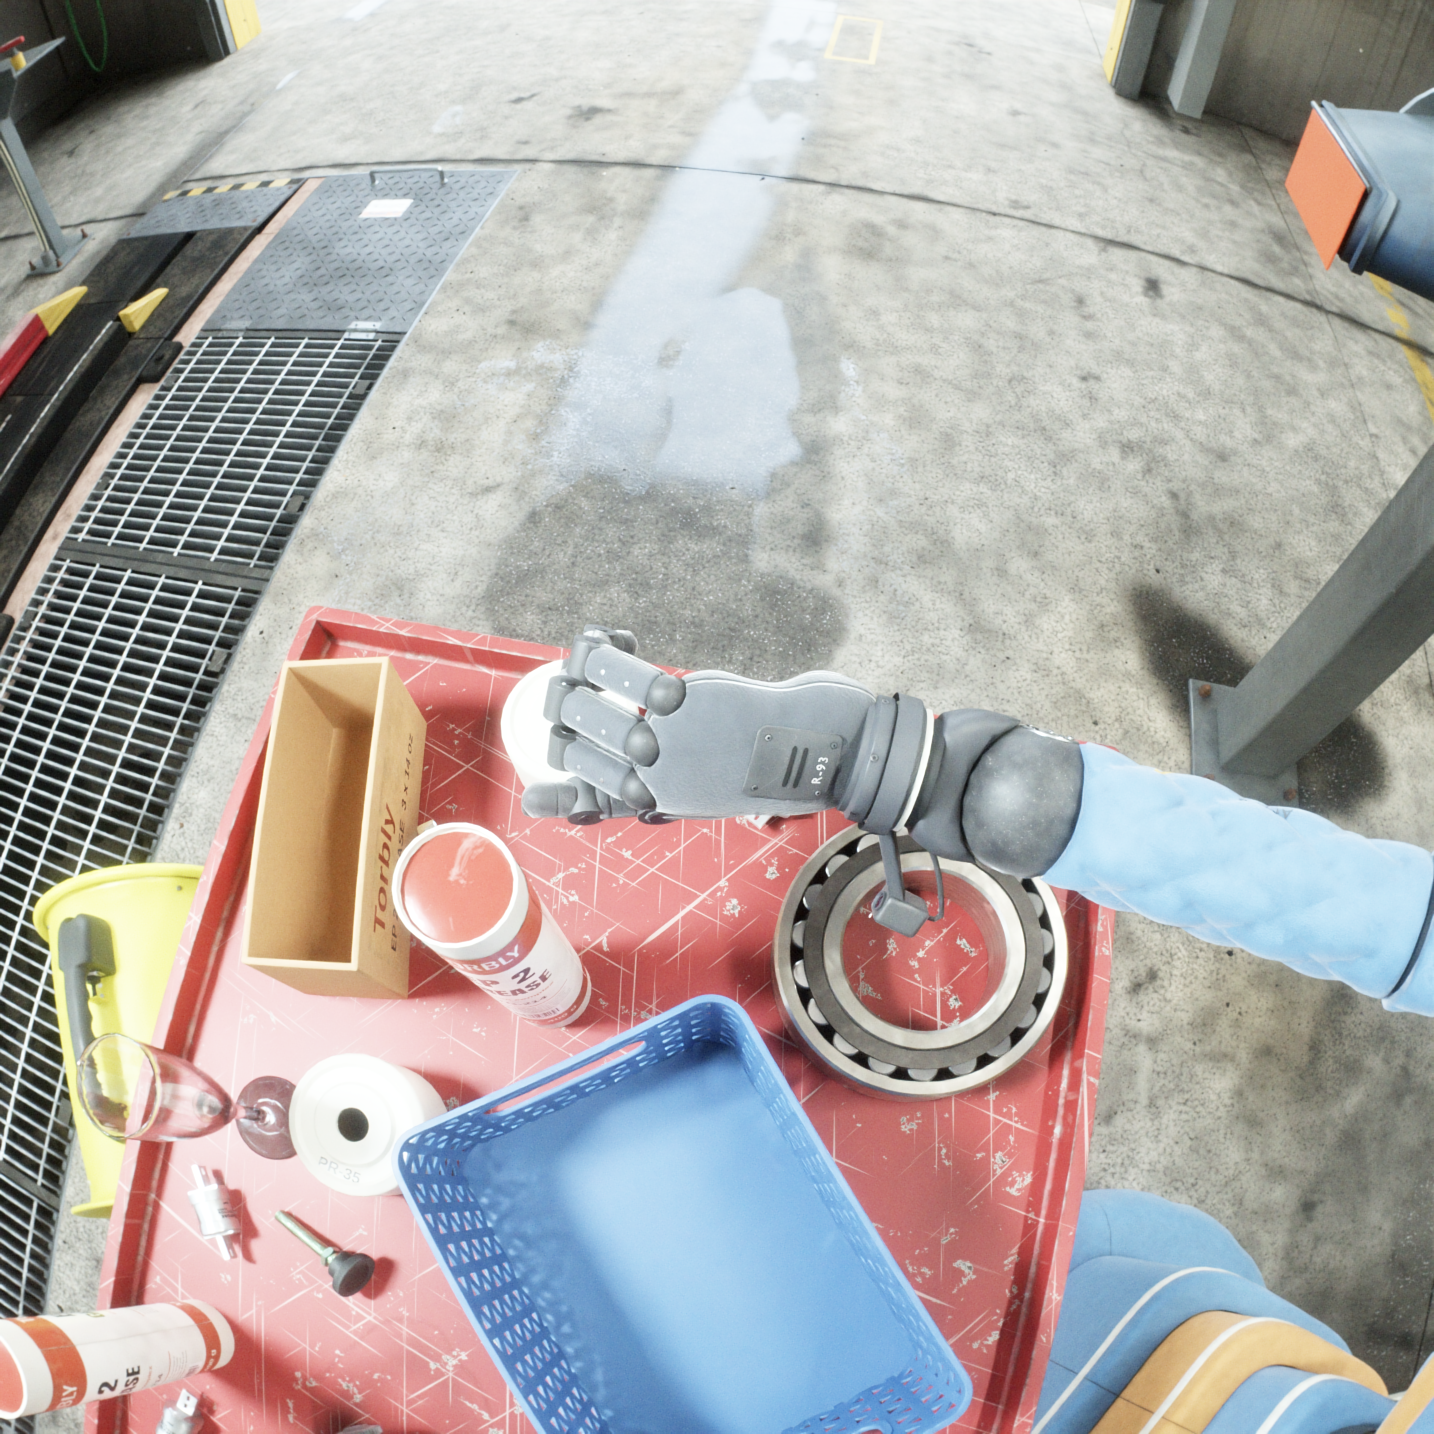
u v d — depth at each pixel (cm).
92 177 252.8
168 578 231.3
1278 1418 45.5
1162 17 238.6
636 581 160.8
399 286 201.7
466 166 228.8
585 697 42.0
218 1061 53.7
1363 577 102.8
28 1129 158.8
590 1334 46.1
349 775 63.4
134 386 187.7
